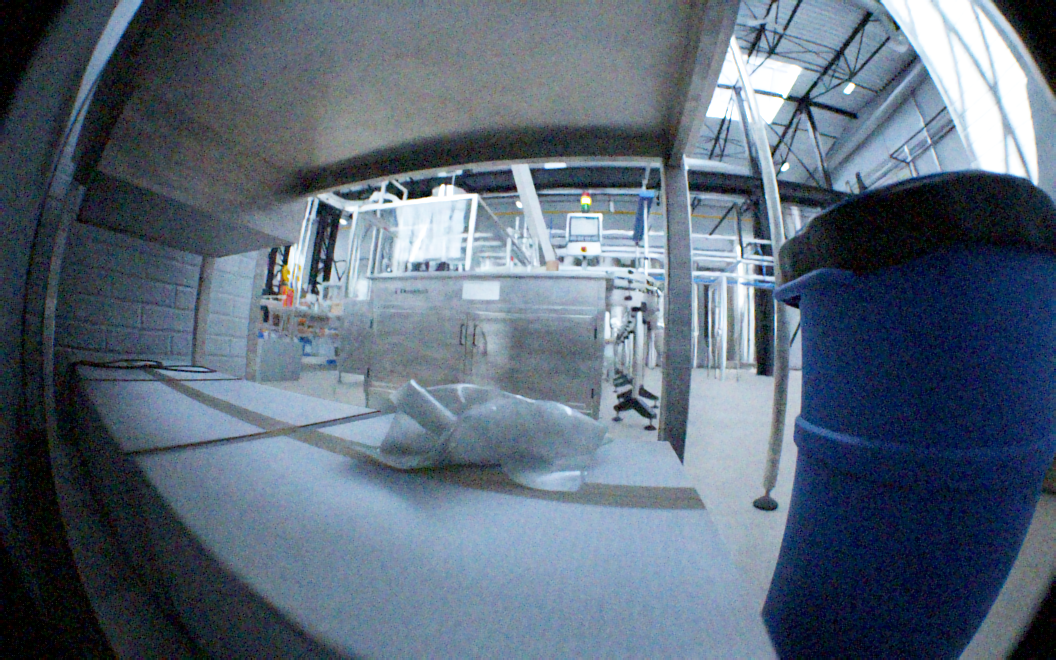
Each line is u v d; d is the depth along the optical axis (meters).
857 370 0.216
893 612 0.112
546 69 0.396
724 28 0.270
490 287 2.123
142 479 0.119
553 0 0.275
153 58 0.176
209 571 0.092
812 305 0.292
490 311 2.111
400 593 0.115
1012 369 0.078
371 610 0.099
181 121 0.330
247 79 0.321
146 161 0.284
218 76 0.288
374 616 0.096
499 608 0.115
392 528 0.172
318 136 0.524
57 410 0.261
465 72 0.403
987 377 0.098
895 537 0.142
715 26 0.229
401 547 0.153
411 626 0.095
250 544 0.114
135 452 0.143
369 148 0.592
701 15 0.228
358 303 3.566
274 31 0.252
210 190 0.443
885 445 0.174
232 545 0.106
